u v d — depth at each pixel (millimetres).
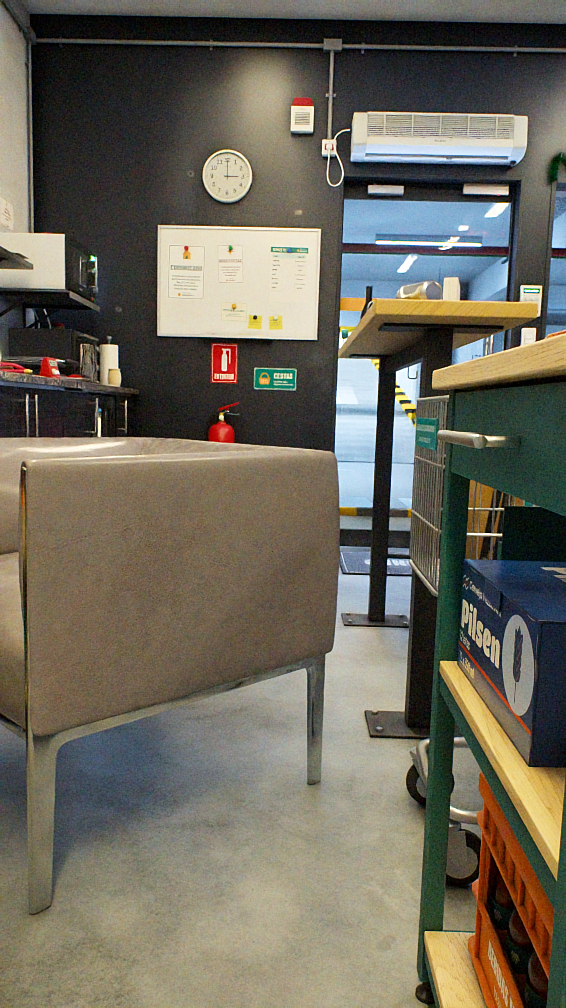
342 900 1271
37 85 4160
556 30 4069
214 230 4228
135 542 1246
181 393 4364
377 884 1317
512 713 743
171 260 4254
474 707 831
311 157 4180
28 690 1164
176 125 4172
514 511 990
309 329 4288
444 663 976
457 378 828
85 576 1191
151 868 1345
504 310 1651
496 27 4073
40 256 3665
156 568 1280
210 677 1398
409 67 4109
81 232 4258
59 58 4139
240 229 4220
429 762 1025
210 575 1364
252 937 1176
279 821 1510
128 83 4149
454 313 1654
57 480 1142
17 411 2521
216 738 1882
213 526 1357
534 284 4245
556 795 642
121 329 4324
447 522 965
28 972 1091
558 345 513
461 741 1582
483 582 859
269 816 1528
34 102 4172
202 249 4243
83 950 1138
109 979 1082
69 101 4167
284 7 3977
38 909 1217
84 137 4190
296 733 1924
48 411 2841
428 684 1942
